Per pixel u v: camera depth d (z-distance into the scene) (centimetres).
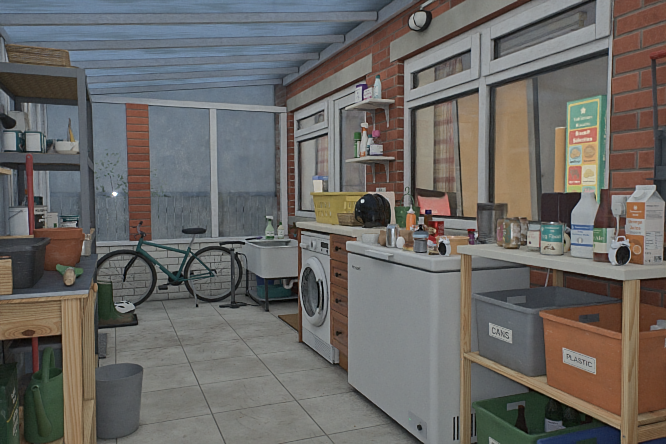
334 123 502.2
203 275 585.9
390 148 387.9
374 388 274.9
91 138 342.9
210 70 526.0
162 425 261.6
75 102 338.4
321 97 518.8
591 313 195.0
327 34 480.6
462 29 308.1
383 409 266.1
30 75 270.5
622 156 212.4
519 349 197.2
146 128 556.4
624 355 152.6
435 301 222.8
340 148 495.2
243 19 355.0
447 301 224.4
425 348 228.3
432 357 224.4
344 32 450.0
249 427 258.3
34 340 244.2
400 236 274.3
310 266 367.6
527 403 233.2
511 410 230.0
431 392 225.5
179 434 251.6
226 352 380.7
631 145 208.7
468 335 223.4
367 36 418.5
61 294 143.5
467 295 222.3
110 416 246.5
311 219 542.4
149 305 545.3
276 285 567.4
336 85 478.0
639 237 160.5
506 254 193.7
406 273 241.6
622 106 212.0
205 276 546.8
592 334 166.8
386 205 318.6
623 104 211.5
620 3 212.2
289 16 366.5
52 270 182.1
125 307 495.0
